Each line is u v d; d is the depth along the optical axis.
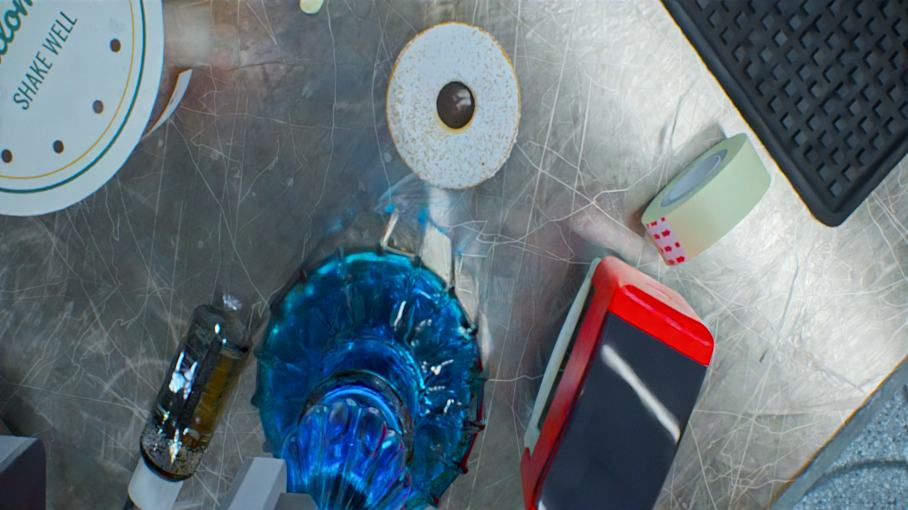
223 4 0.534
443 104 0.527
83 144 0.382
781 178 0.544
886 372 0.556
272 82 0.538
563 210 0.546
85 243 0.548
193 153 0.543
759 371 0.556
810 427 0.559
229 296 0.551
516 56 0.537
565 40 0.536
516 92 0.516
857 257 0.549
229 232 0.547
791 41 0.533
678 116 0.540
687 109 0.540
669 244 0.505
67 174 0.383
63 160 0.383
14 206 0.385
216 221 0.547
